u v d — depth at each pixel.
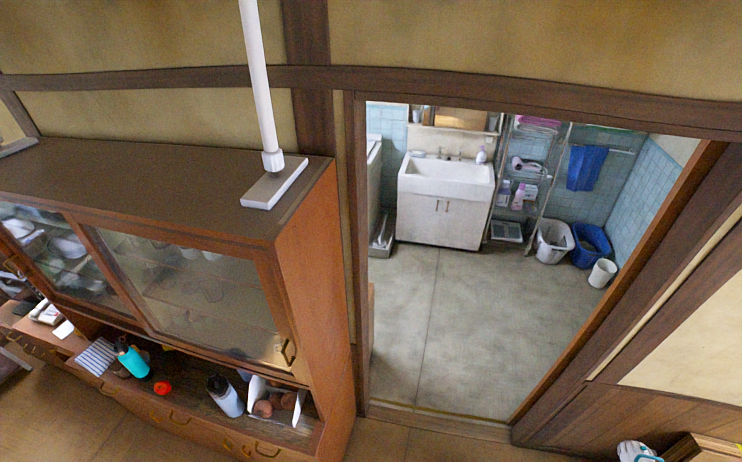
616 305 1.098
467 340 2.481
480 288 2.901
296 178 0.798
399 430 1.954
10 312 1.924
